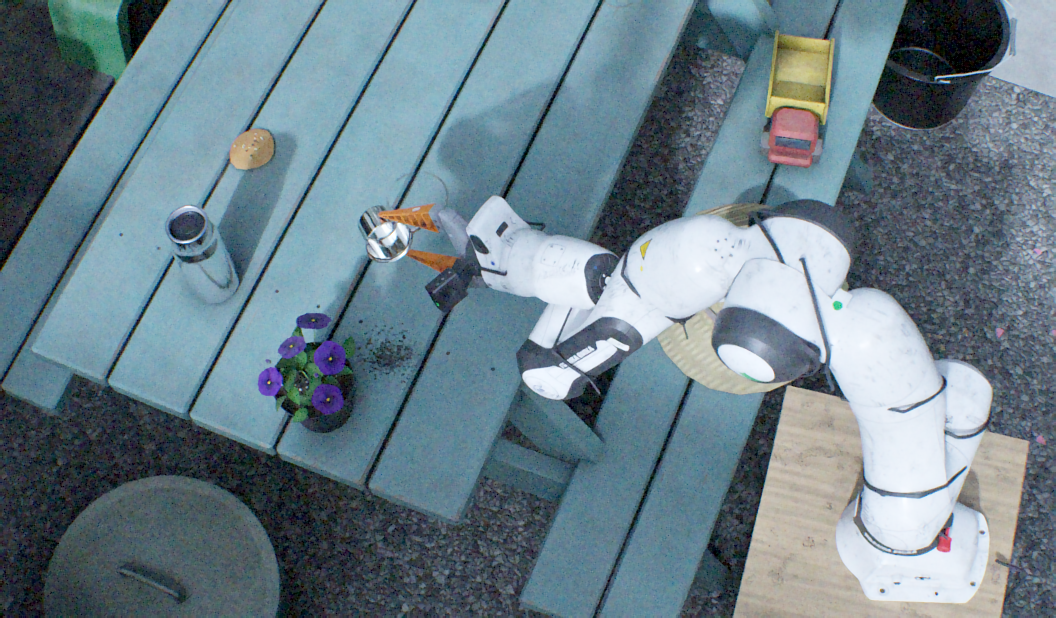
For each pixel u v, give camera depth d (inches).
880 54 110.59
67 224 106.88
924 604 81.09
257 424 86.45
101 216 107.04
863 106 108.56
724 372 99.26
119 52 115.72
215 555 93.62
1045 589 109.64
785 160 104.85
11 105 117.77
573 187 92.58
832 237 63.60
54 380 101.35
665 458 97.20
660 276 65.69
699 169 126.89
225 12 114.82
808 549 82.80
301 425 86.32
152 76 112.41
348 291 90.10
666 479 96.56
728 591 110.81
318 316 82.70
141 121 110.59
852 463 84.92
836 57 110.58
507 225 75.29
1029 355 118.17
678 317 68.28
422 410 86.45
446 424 86.01
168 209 93.14
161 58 113.14
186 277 87.49
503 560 112.57
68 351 89.03
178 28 114.36
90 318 89.96
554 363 73.52
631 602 93.08
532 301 89.24
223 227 92.37
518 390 87.46
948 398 69.96
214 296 88.98
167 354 88.67
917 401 64.78
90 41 116.07
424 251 91.02
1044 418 115.73
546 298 74.35
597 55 96.93
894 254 122.65
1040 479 113.52
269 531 114.22
